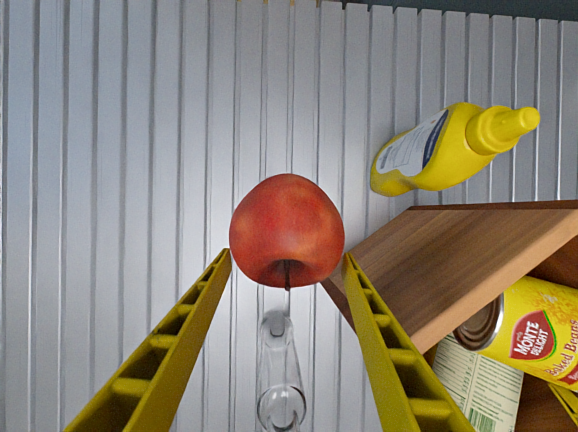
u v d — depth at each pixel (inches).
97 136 13.03
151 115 12.92
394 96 13.84
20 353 12.40
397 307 6.88
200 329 3.65
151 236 13.16
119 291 12.79
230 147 13.06
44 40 12.37
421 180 9.04
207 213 13.47
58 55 12.42
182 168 13.35
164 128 12.81
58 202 12.48
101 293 12.66
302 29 13.28
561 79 14.41
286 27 13.22
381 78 13.61
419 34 13.98
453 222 9.13
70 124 12.49
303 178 4.70
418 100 13.98
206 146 13.10
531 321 5.57
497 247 6.52
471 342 6.76
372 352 3.19
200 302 3.63
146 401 2.32
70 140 12.49
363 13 13.51
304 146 13.34
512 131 6.42
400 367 2.92
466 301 5.72
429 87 13.81
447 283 6.49
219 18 12.97
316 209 4.14
